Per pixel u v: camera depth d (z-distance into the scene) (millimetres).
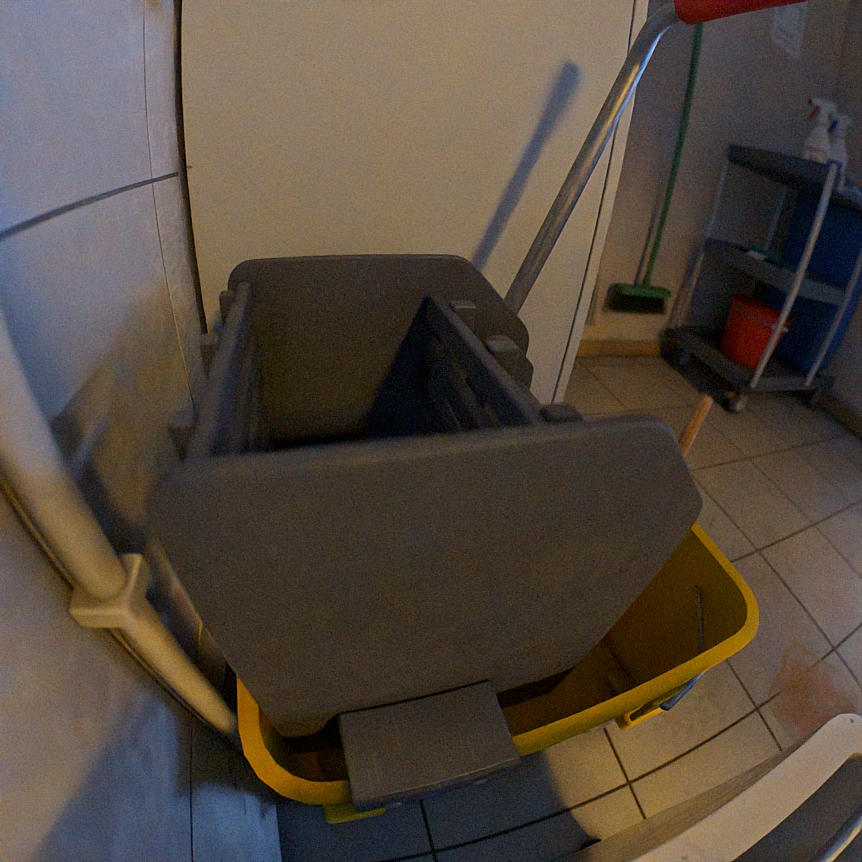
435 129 363
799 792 136
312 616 162
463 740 232
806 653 596
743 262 1172
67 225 160
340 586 154
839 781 151
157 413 290
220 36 269
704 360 1395
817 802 159
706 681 582
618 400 1347
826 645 602
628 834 231
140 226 253
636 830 232
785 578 756
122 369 232
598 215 455
